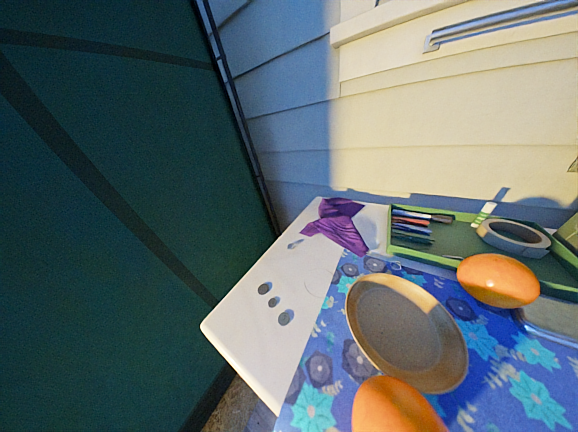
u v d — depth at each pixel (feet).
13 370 0.686
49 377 0.795
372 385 0.409
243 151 1.761
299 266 1.056
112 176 0.917
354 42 1.224
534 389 0.439
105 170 0.886
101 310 0.965
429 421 0.311
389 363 0.558
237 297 0.920
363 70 1.299
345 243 1.172
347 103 1.539
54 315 0.794
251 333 0.741
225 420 2.103
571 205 1.055
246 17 1.546
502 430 0.390
